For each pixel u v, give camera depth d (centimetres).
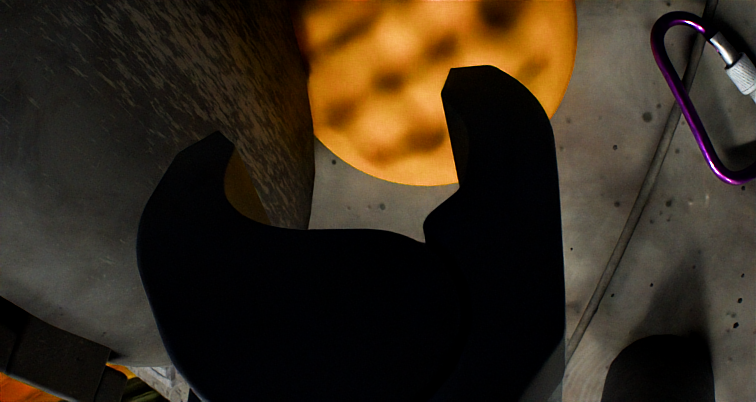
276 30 23.6
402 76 25.9
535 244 9.2
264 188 25.1
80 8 15.3
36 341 19.2
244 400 8.2
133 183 18.8
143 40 17.5
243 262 10.5
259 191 24.8
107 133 17.3
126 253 19.7
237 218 11.6
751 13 19.8
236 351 8.9
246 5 21.5
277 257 10.4
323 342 8.7
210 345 9.2
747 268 22.9
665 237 24.5
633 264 25.6
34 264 17.3
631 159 24.3
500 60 23.5
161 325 9.8
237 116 22.3
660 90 22.8
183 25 18.8
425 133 26.2
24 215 16.1
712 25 20.9
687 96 21.3
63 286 18.7
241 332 9.2
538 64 23.1
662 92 22.8
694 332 24.9
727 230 23.0
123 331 22.1
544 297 8.3
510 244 9.3
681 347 24.4
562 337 7.7
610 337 27.1
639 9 22.2
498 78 14.7
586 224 26.1
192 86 19.8
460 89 14.4
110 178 18.0
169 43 18.5
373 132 27.5
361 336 8.6
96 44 16.1
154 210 13.0
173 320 9.8
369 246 10.1
